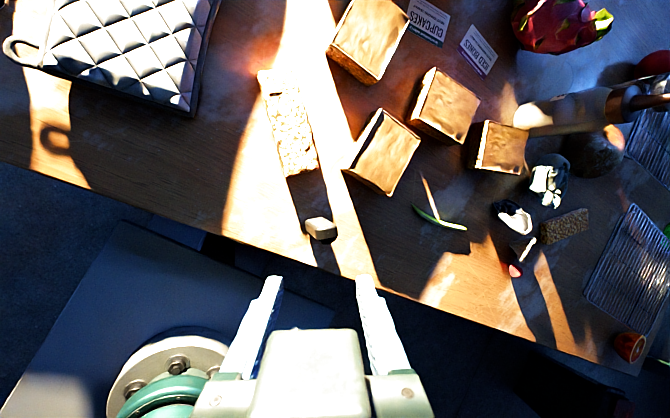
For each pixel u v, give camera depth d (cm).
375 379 10.7
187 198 31.2
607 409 158.5
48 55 23.8
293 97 32.2
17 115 25.4
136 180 29.3
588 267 59.8
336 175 37.0
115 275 34.7
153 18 25.7
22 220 95.0
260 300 17.7
